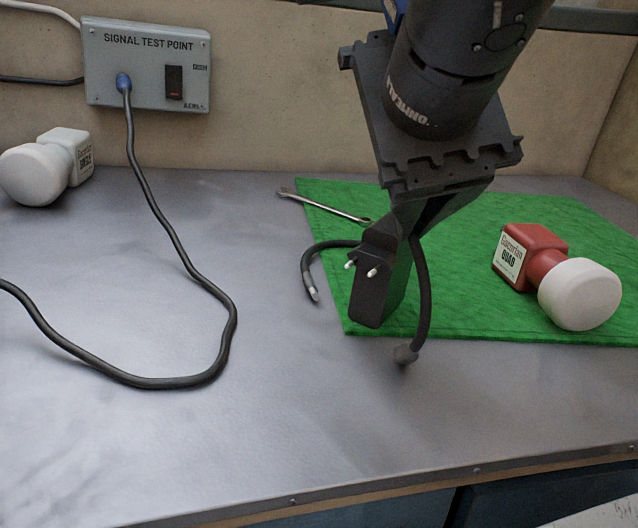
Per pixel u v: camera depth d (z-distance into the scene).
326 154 0.812
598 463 0.394
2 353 0.384
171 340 0.418
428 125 0.294
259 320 0.455
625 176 0.902
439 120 0.289
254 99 0.743
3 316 0.419
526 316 0.509
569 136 0.927
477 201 0.772
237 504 0.303
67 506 0.289
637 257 0.664
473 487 0.396
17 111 0.670
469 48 0.238
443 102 0.274
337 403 0.379
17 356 0.383
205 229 0.594
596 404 0.417
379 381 0.406
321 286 0.518
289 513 0.322
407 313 0.487
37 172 0.562
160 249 0.541
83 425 0.336
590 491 0.432
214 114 0.737
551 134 0.914
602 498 0.442
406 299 0.508
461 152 0.311
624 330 0.510
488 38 0.231
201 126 0.739
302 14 0.710
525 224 0.560
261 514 0.315
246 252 0.559
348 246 0.589
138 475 0.310
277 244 0.585
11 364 0.375
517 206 0.774
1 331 0.404
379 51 0.322
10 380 0.362
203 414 0.355
